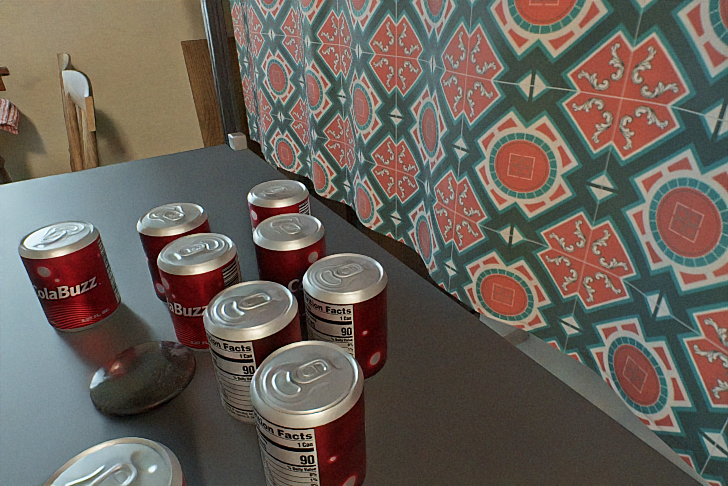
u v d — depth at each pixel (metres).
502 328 0.672
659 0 0.281
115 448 0.241
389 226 0.610
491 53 0.371
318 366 0.288
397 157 0.555
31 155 2.037
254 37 0.775
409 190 0.559
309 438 0.260
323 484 0.281
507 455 0.334
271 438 0.268
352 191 0.680
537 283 0.420
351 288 0.359
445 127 0.443
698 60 0.272
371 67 0.533
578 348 0.408
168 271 0.396
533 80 0.354
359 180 0.629
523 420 0.359
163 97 2.214
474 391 0.385
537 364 0.410
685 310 0.305
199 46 2.181
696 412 0.311
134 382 0.392
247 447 0.345
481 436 0.348
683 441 0.324
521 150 0.381
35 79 1.940
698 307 0.297
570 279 0.392
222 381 0.347
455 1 0.391
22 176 2.050
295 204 0.511
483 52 0.378
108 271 0.473
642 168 0.319
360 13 0.522
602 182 0.344
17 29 1.849
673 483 0.312
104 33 1.999
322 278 0.371
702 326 0.296
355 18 0.536
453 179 0.451
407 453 0.337
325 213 0.683
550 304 0.416
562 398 0.377
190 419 0.368
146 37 2.083
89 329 0.468
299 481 0.278
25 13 1.842
